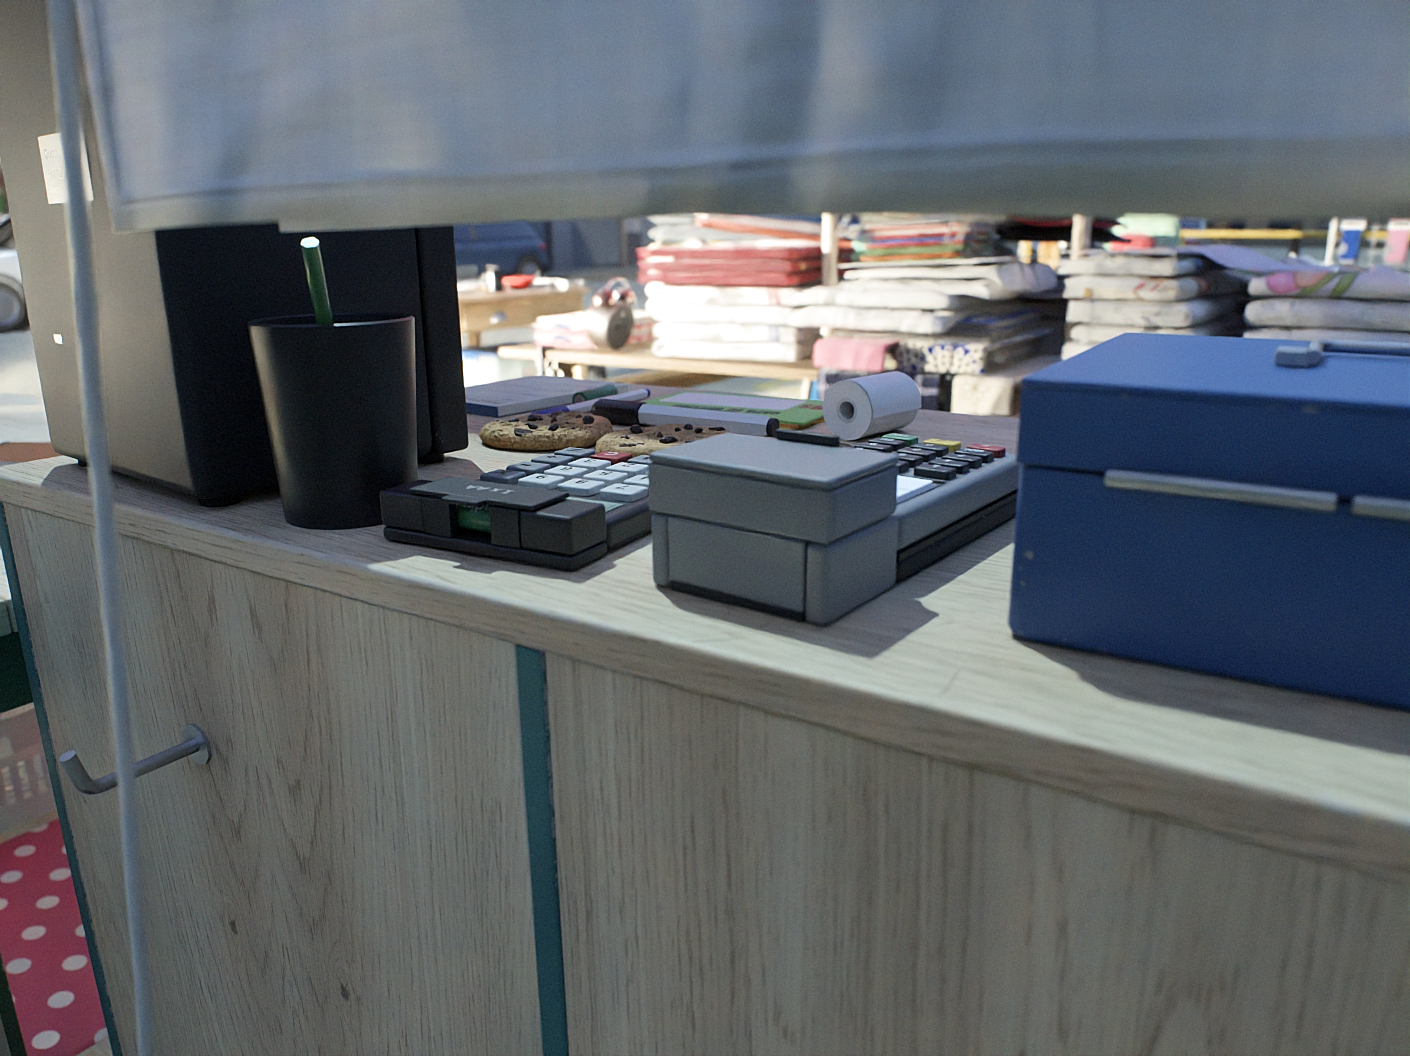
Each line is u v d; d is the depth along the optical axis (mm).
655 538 400
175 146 280
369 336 466
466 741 430
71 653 618
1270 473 296
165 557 528
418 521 454
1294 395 289
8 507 617
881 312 1912
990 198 171
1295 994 268
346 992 537
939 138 171
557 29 200
